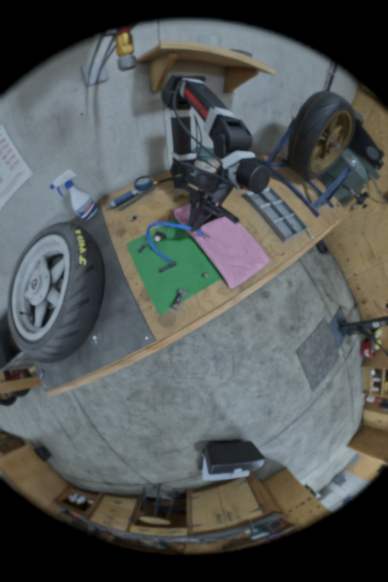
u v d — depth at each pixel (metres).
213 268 0.419
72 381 0.315
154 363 1.131
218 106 0.143
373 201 0.506
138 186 0.454
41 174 0.240
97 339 0.354
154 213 0.478
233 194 0.514
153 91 0.178
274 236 0.459
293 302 1.281
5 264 0.348
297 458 0.659
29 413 0.737
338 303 1.272
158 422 0.964
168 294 0.397
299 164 0.378
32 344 0.230
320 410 0.895
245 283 0.409
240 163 0.206
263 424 0.933
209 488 0.565
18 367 0.493
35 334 0.244
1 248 0.283
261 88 0.183
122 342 0.354
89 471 0.565
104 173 0.421
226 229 0.439
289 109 0.288
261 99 0.255
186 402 1.033
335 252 1.379
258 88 0.187
